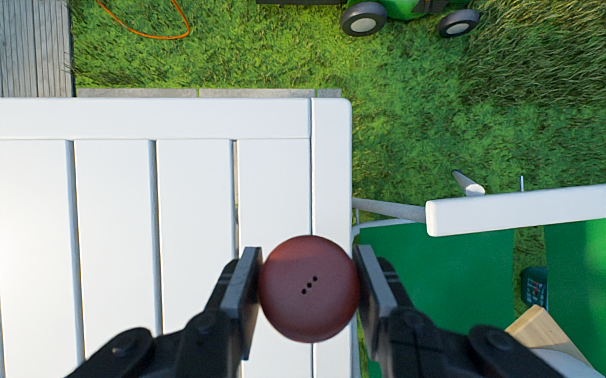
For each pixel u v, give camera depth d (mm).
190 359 61
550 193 351
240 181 293
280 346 304
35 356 294
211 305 83
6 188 284
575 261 574
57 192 286
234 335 74
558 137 1048
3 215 285
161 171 289
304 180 295
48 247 288
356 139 1019
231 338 72
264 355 303
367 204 540
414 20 1004
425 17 1005
